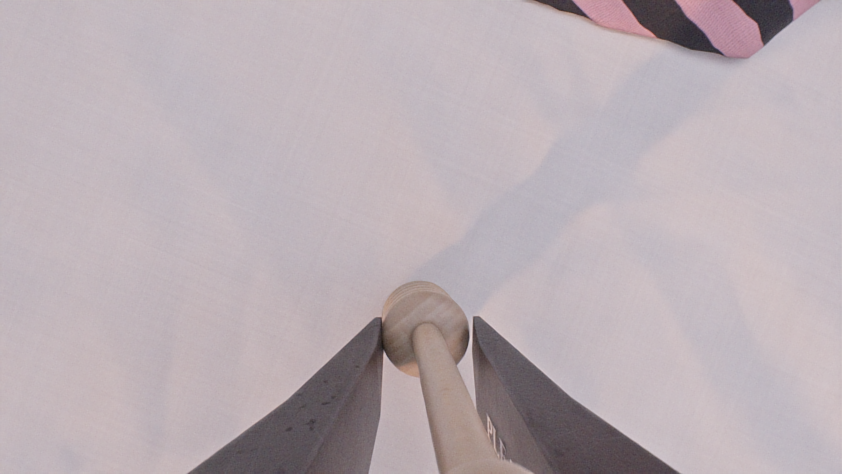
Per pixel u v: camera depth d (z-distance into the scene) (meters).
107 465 0.145
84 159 0.144
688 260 0.153
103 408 0.145
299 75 0.146
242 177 0.146
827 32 0.154
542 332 0.151
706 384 0.153
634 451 0.073
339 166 0.147
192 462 0.146
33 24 0.142
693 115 0.152
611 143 0.151
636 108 0.151
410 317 0.122
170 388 0.145
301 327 0.147
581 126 0.151
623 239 0.152
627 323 0.152
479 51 0.149
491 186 0.149
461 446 0.055
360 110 0.147
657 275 0.152
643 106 0.151
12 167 0.143
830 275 0.155
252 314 0.146
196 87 0.145
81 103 0.143
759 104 0.153
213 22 0.145
